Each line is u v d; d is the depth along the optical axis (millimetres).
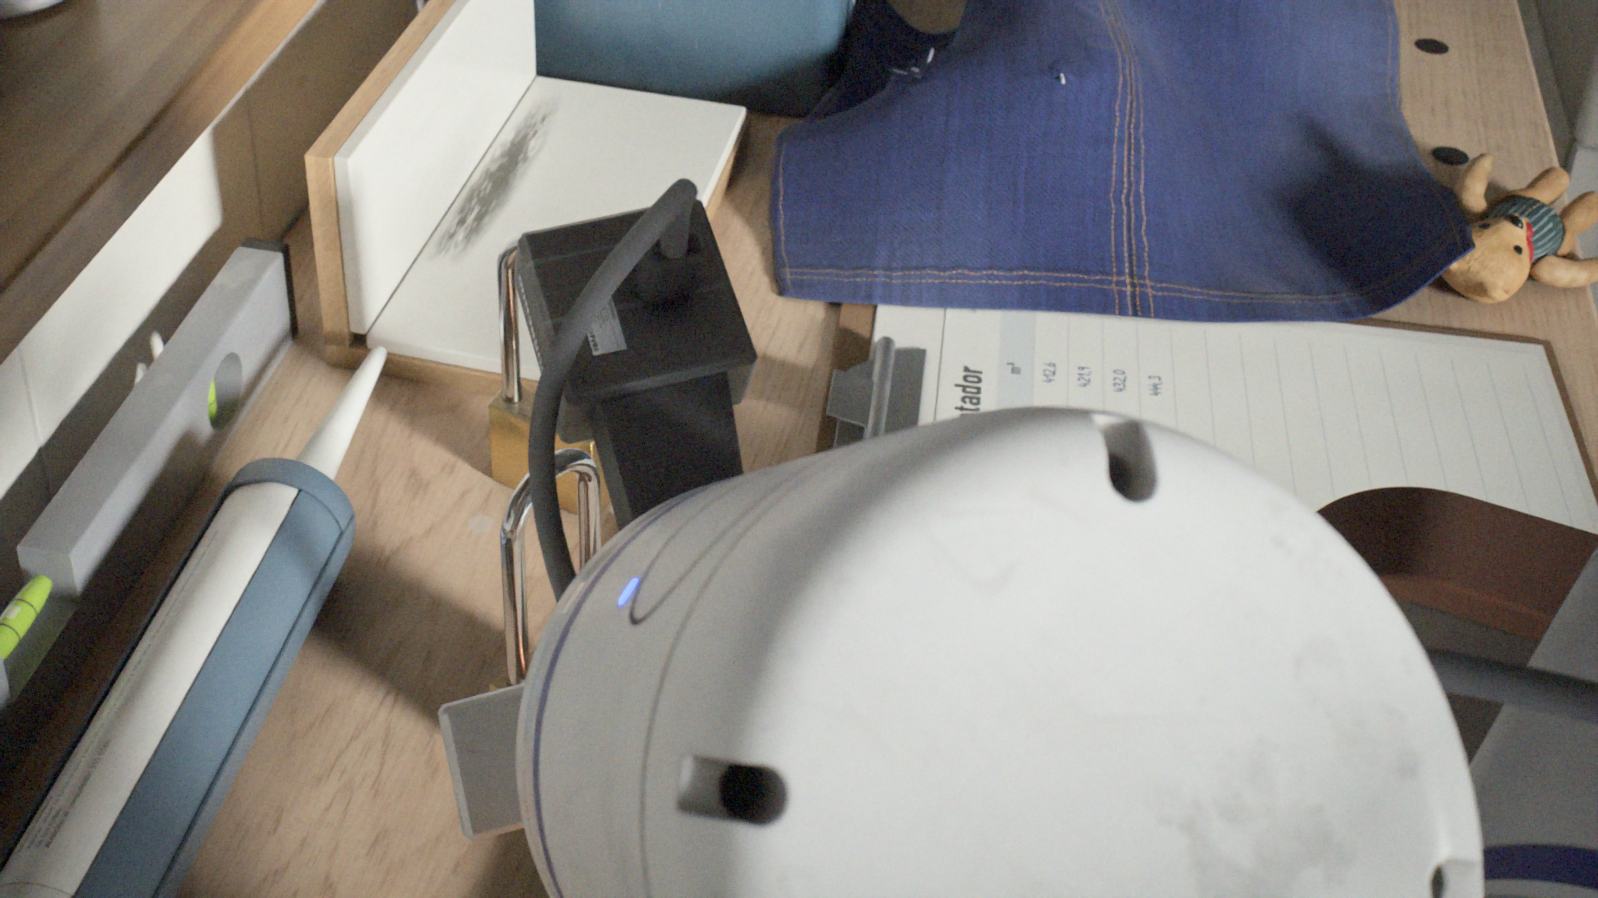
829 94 1046
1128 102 956
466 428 842
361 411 813
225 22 571
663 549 295
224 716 657
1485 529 586
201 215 882
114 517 737
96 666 727
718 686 220
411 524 791
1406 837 224
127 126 521
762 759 215
